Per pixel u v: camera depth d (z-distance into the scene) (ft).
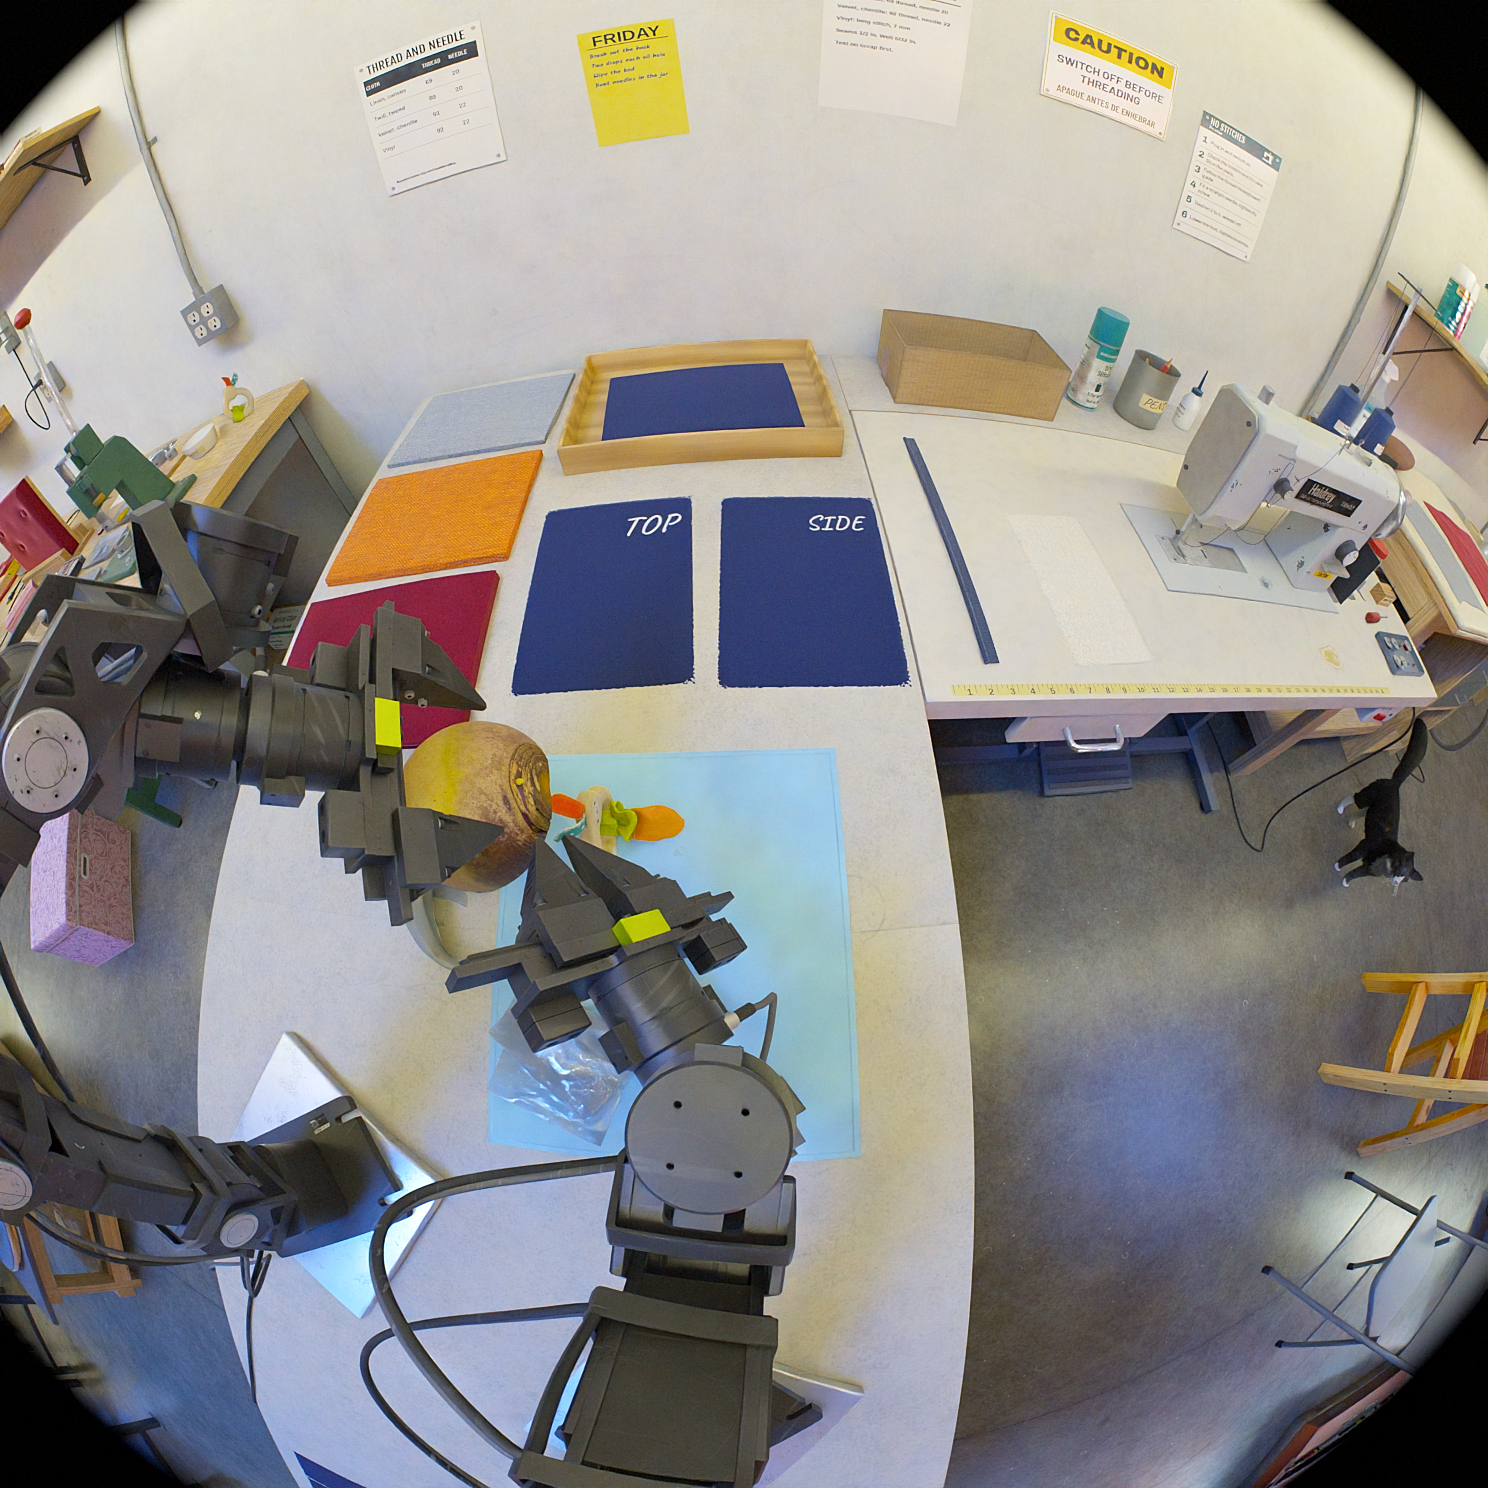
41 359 0.868
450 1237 1.071
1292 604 2.040
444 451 2.616
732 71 1.433
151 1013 3.317
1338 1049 2.770
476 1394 0.765
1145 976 3.484
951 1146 1.198
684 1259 0.643
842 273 2.507
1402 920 3.176
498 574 2.178
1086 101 1.240
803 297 2.661
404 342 2.671
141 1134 0.555
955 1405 0.736
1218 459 1.649
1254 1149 2.562
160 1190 0.454
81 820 3.456
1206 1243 2.227
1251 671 1.856
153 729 0.530
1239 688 1.817
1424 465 2.367
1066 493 2.351
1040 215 1.983
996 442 2.536
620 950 0.900
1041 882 3.920
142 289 1.551
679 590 2.083
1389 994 2.846
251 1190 0.722
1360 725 3.600
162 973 3.536
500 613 2.077
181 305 1.829
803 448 2.405
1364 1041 2.709
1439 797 3.734
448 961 1.404
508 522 2.266
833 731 1.793
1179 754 4.345
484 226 2.103
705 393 2.646
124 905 3.718
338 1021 1.373
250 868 1.605
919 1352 0.873
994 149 1.681
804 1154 1.215
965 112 1.516
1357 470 1.361
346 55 0.870
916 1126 1.236
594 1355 0.410
